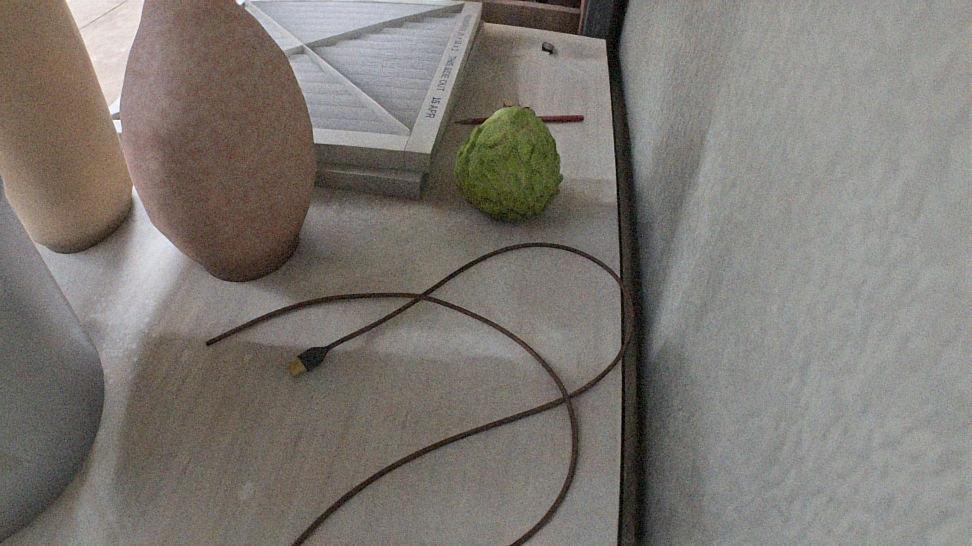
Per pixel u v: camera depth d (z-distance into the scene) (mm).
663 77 472
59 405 272
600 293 431
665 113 452
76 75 347
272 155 334
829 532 137
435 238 462
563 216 491
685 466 280
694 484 260
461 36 646
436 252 451
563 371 380
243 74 300
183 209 323
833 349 159
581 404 363
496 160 432
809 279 183
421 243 457
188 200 319
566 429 349
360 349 382
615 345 397
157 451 313
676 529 269
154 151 297
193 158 302
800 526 154
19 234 254
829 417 154
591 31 773
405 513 305
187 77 281
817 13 187
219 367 362
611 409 361
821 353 167
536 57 713
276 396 351
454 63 592
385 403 355
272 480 311
